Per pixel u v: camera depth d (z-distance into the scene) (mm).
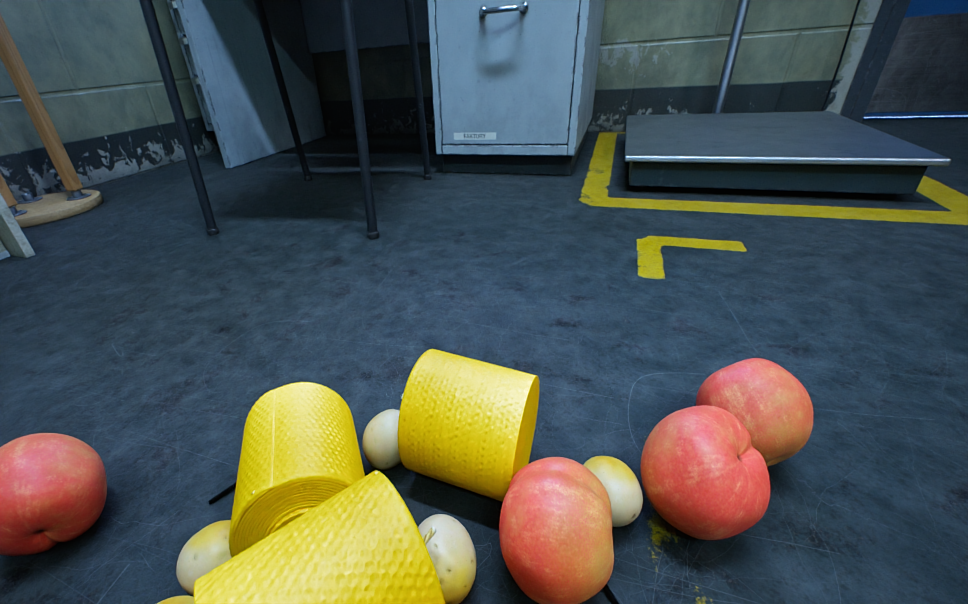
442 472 326
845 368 451
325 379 497
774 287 598
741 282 615
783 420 306
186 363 544
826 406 409
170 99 829
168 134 1676
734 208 864
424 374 327
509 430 293
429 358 340
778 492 338
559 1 962
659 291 611
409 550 197
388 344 547
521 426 298
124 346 588
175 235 970
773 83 1389
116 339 605
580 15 960
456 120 1175
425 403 317
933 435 372
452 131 1193
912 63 1388
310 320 611
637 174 978
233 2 1478
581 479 261
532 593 256
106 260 868
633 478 305
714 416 286
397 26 1677
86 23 1376
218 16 1432
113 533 349
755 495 267
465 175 1237
